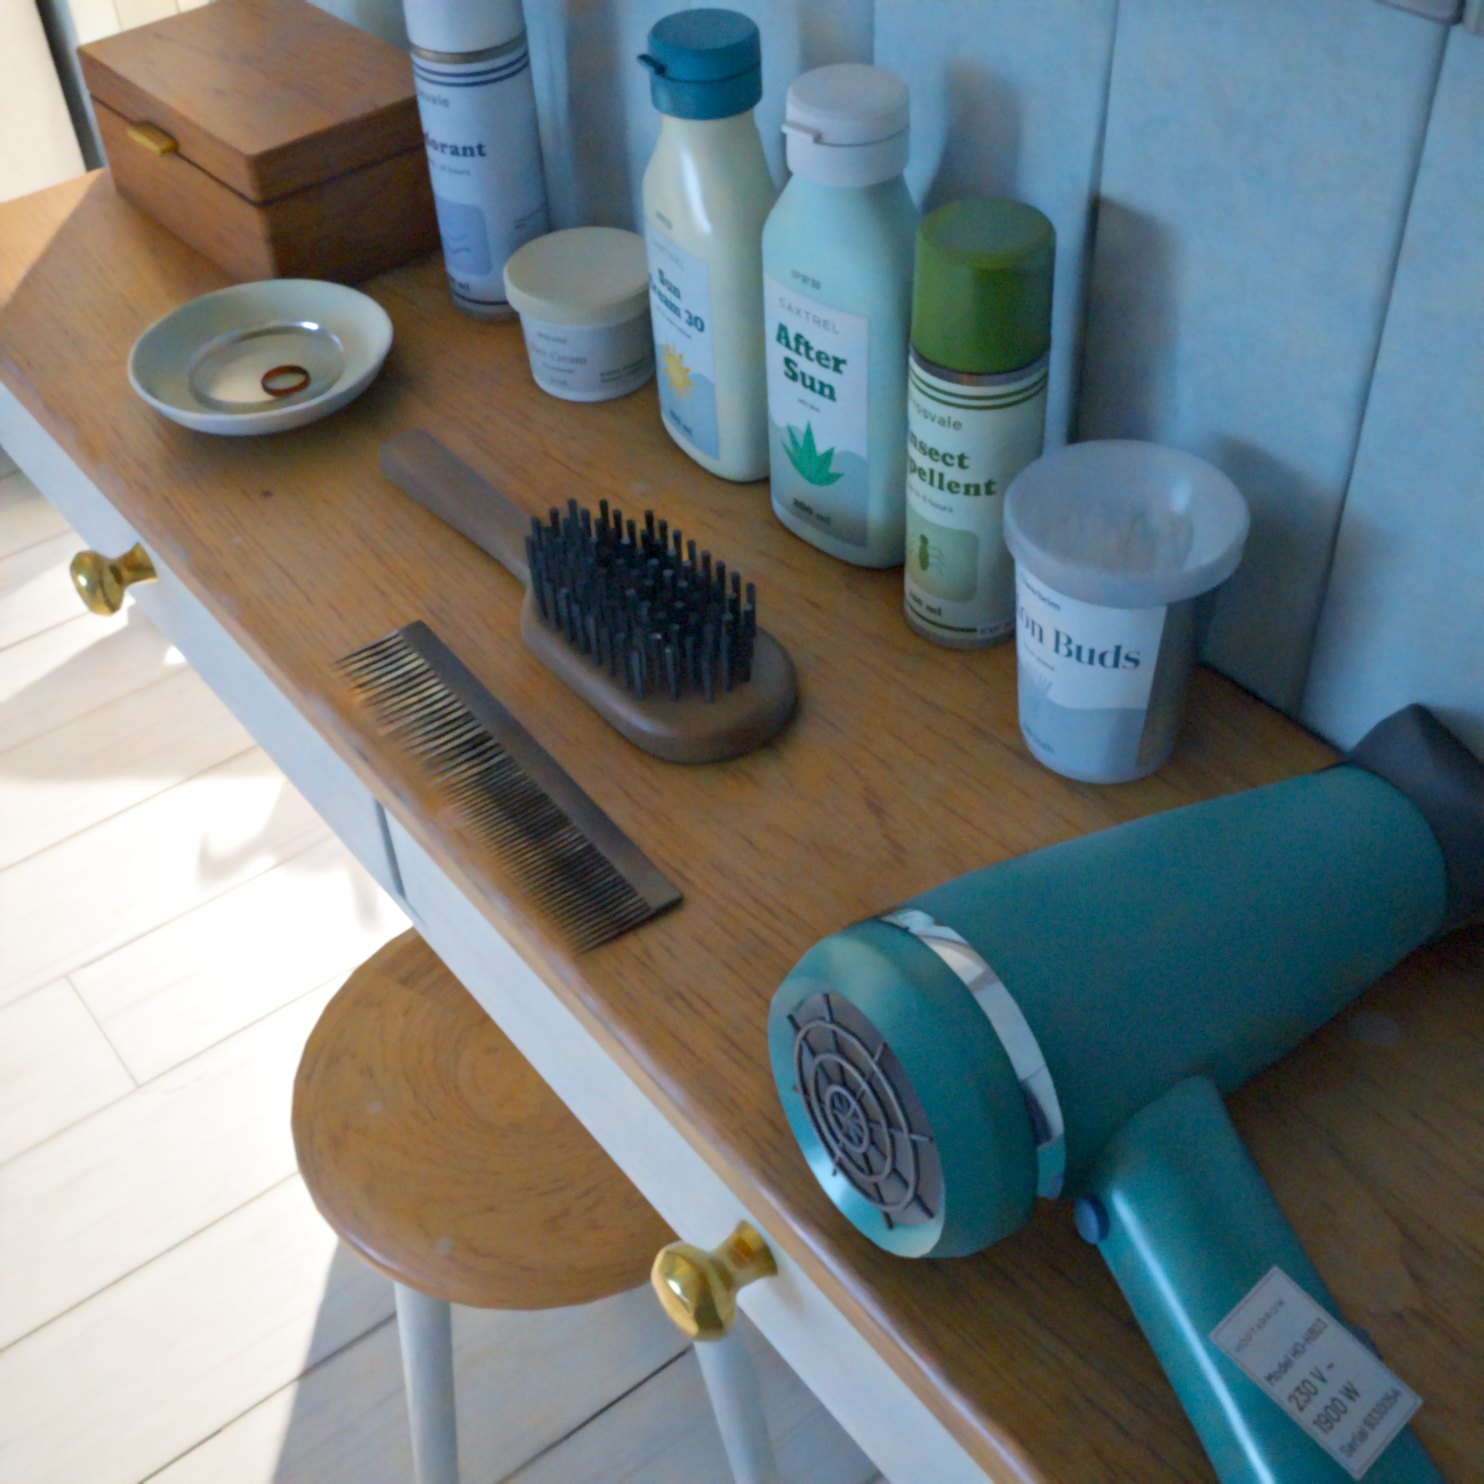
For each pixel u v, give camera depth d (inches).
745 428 27.55
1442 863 19.65
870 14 24.85
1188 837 18.58
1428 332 19.73
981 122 23.93
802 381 25.17
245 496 28.72
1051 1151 16.53
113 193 36.58
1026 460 23.40
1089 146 22.57
